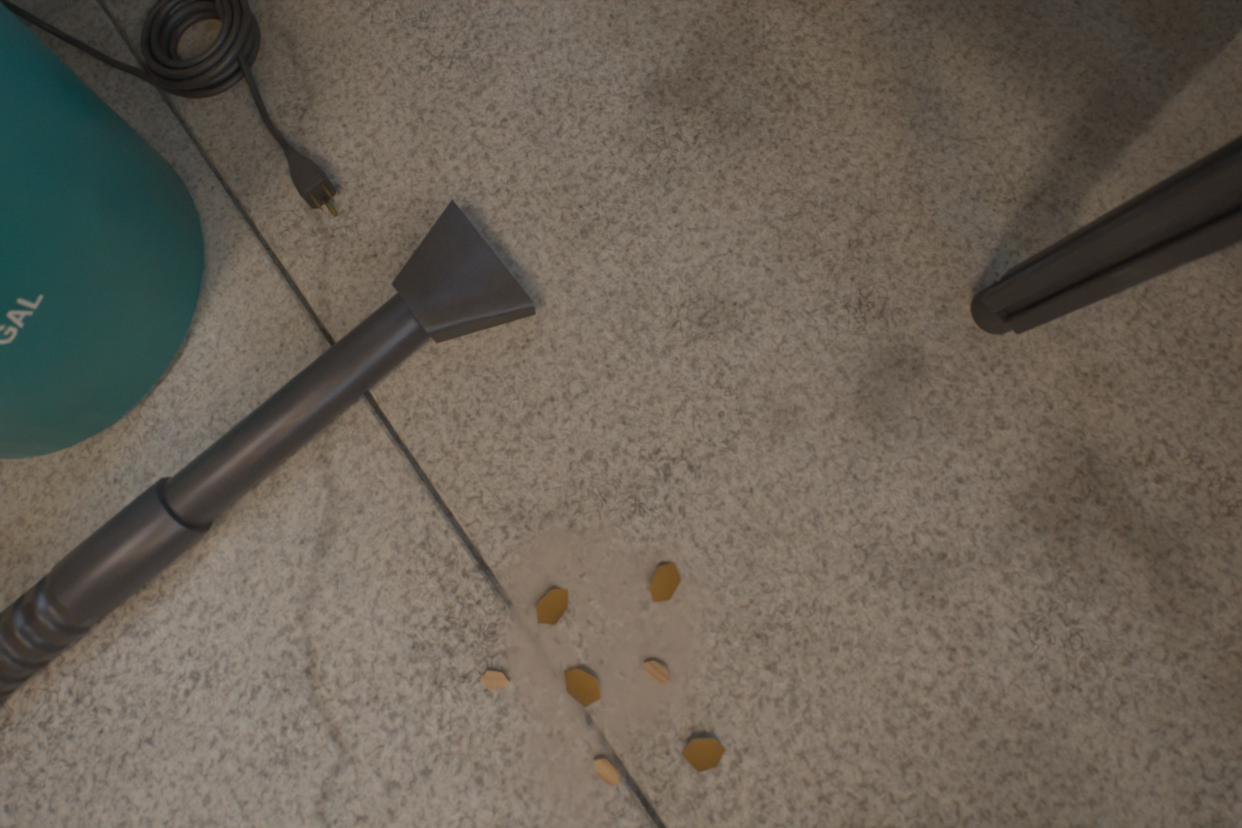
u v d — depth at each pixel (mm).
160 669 415
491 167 489
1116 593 393
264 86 518
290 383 413
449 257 434
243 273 479
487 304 425
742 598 405
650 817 381
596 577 413
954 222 457
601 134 490
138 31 539
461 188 486
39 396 376
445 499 431
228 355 464
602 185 480
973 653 390
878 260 453
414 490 433
